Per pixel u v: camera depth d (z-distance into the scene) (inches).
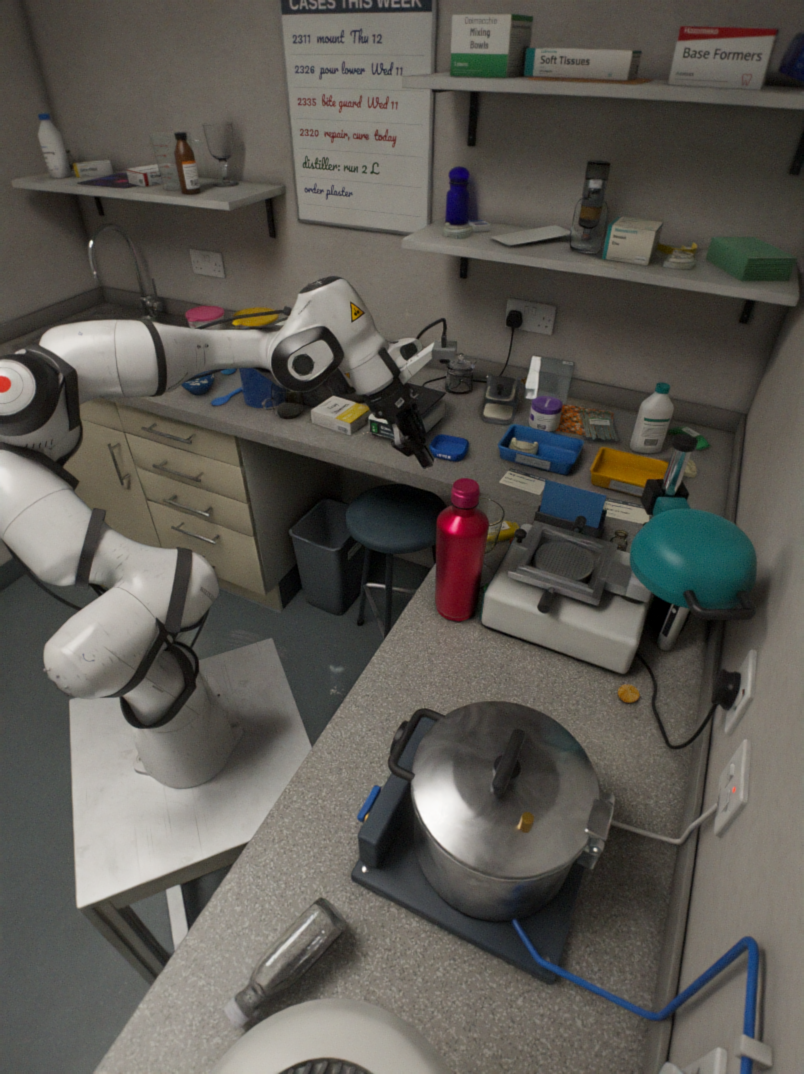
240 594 96.44
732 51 43.45
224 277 86.15
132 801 38.62
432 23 57.41
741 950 19.23
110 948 59.22
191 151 67.90
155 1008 27.20
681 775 36.11
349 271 77.25
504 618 43.12
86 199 89.38
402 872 31.19
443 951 29.10
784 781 22.04
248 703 44.39
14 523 30.65
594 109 56.14
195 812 38.12
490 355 75.34
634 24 51.26
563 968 28.52
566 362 71.37
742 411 65.82
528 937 28.87
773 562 34.12
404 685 41.15
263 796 38.97
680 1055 23.02
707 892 26.72
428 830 26.62
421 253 71.72
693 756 36.31
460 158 63.80
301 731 42.64
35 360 30.76
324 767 36.53
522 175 62.13
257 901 30.78
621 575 41.93
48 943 59.42
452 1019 27.00
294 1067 15.58
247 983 28.02
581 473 60.80
